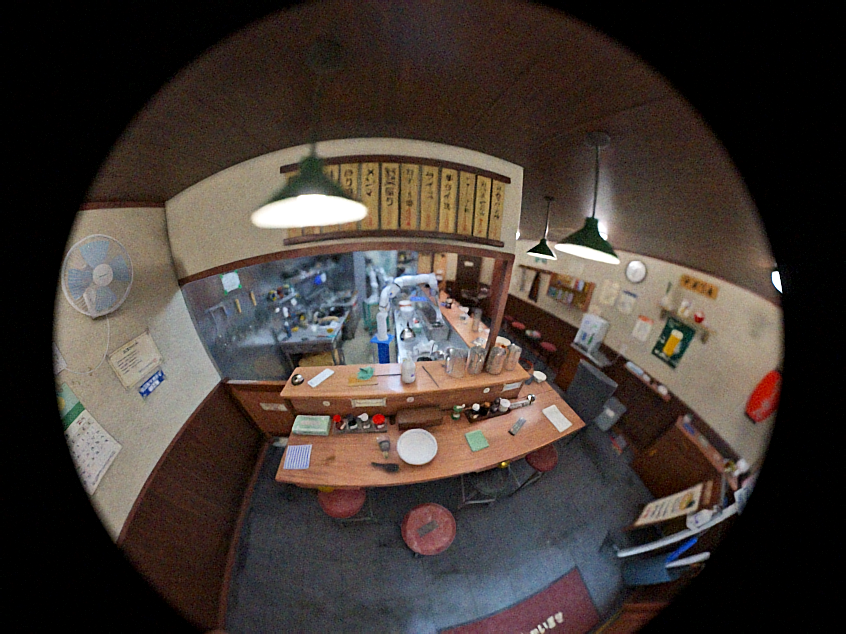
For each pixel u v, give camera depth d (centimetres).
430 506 77.5
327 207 37.1
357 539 83.3
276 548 59.6
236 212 49.7
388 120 37.3
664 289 88.4
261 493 94.4
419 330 215.1
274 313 177.8
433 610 39.4
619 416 135.5
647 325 115.4
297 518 86.8
